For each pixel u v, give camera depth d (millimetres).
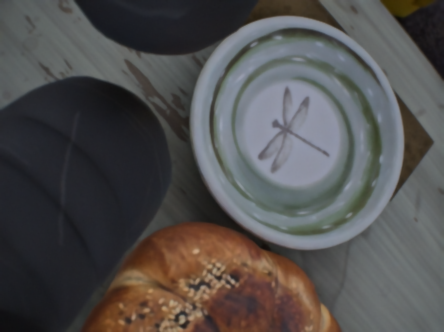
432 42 1227
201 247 143
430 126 221
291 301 153
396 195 209
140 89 177
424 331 205
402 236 207
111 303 132
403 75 219
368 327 196
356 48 183
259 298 148
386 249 203
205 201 179
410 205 211
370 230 202
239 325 143
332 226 175
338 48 185
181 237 143
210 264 143
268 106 184
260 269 152
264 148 181
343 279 194
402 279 204
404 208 209
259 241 184
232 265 146
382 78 185
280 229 168
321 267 192
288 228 171
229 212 158
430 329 207
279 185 181
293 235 166
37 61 165
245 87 180
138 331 130
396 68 218
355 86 192
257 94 183
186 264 140
